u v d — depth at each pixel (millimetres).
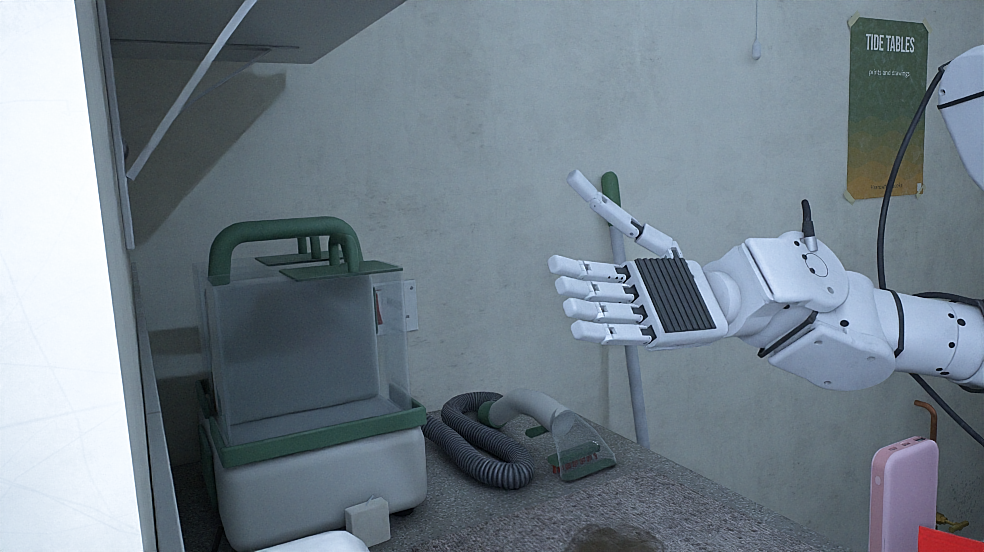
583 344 1351
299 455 763
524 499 871
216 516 863
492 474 896
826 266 653
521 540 755
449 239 1195
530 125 1246
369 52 1098
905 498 586
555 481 918
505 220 1242
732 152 1481
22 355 80
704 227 1466
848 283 653
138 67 952
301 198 1072
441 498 884
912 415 1890
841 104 1626
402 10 1115
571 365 1343
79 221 81
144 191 971
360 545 123
